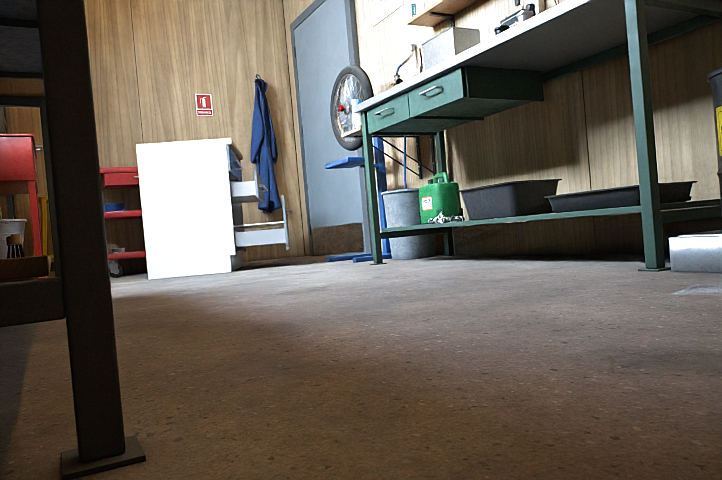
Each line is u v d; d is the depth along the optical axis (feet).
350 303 5.244
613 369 2.347
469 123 10.922
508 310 4.072
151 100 16.478
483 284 5.852
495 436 1.734
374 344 3.279
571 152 8.875
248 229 17.700
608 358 2.527
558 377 2.300
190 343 3.846
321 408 2.162
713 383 2.057
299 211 18.499
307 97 16.978
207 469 1.672
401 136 12.205
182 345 3.795
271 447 1.804
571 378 2.271
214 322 4.765
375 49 13.691
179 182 12.261
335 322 4.208
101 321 1.777
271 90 18.169
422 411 2.026
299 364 2.935
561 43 7.455
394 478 1.504
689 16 6.816
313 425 1.977
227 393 2.493
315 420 2.029
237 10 17.727
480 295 5.016
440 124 10.307
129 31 16.253
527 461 1.538
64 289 1.737
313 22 16.195
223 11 17.522
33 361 3.681
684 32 6.991
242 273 11.580
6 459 1.904
